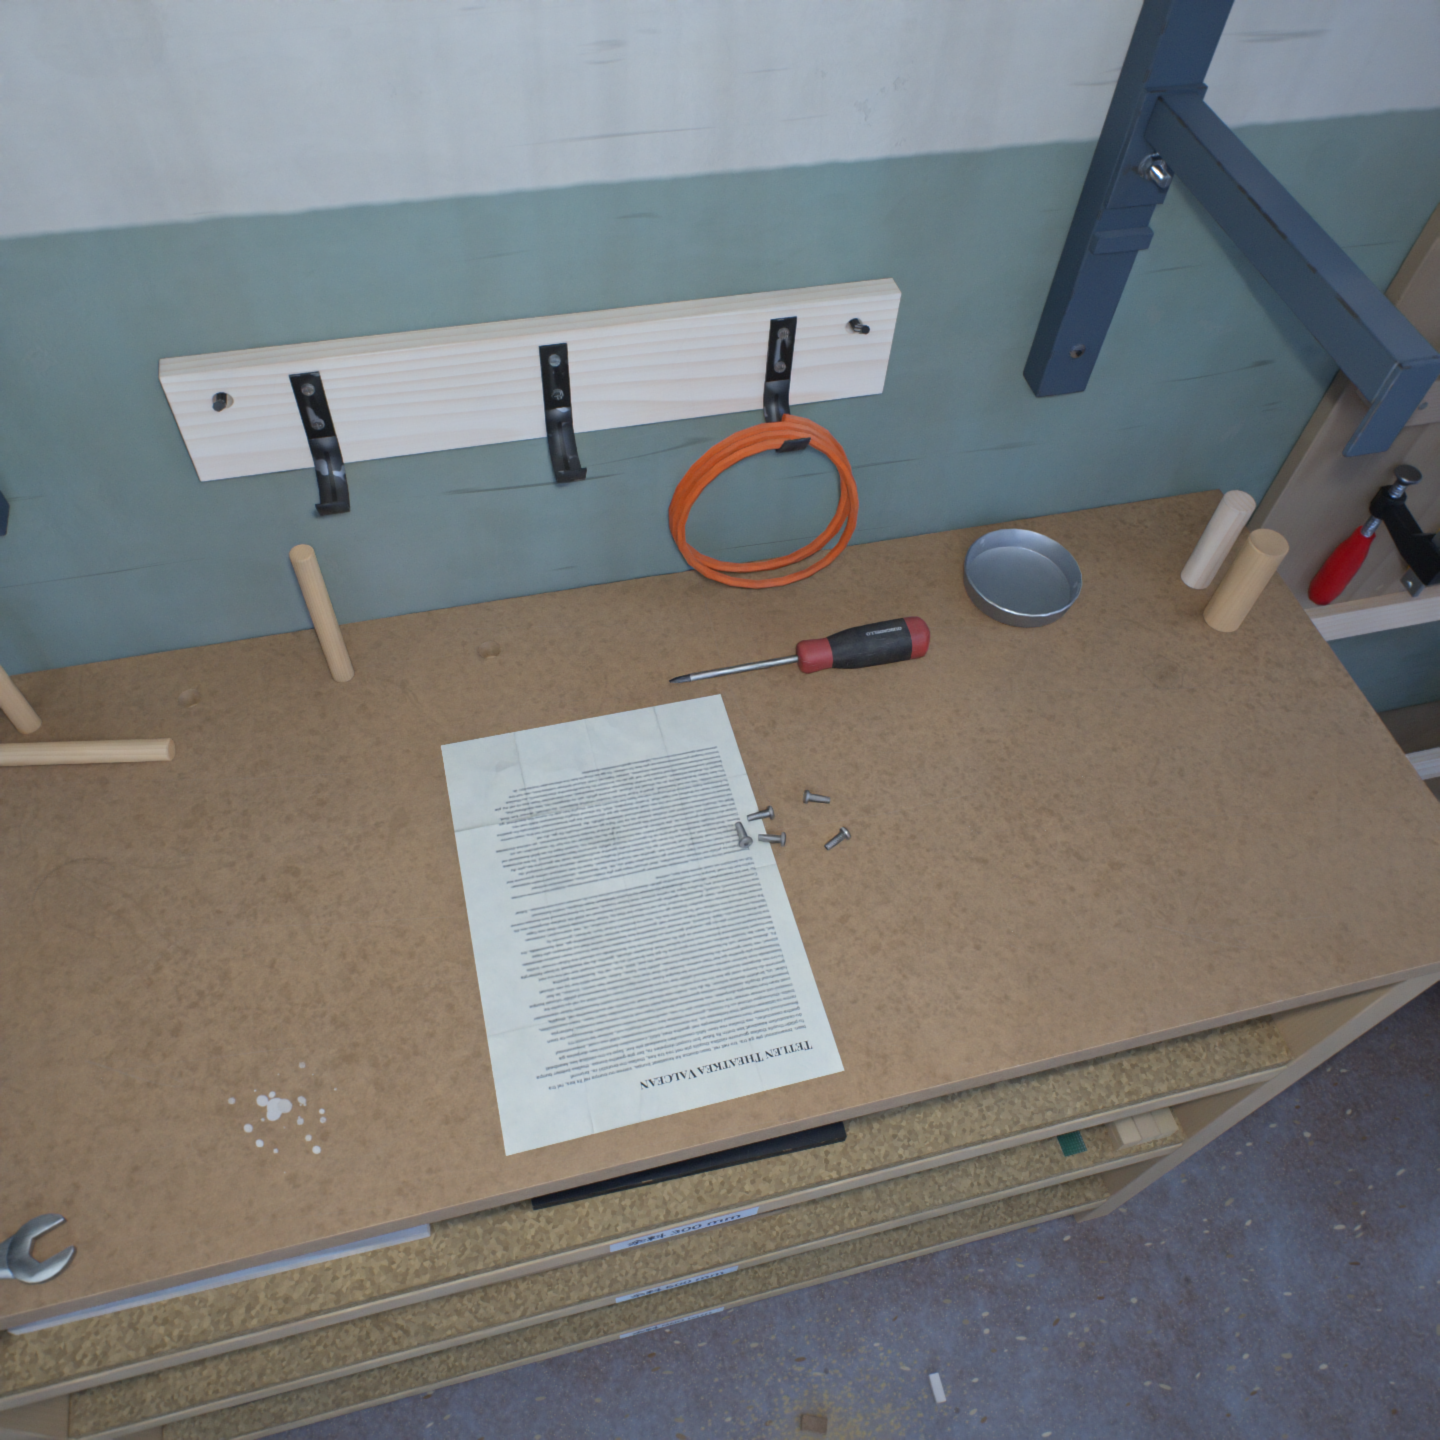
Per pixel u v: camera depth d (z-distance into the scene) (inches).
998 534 38.34
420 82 23.74
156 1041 28.11
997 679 35.82
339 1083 27.76
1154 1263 58.22
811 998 29.55
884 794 33.22
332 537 32.96
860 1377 54.67
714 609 36.85
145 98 22.71
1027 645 36.67
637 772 33.16
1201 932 31.23
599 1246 35.44
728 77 25.23
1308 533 43.86
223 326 26.97
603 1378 54.11
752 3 24.11
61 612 32.70
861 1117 37.34
